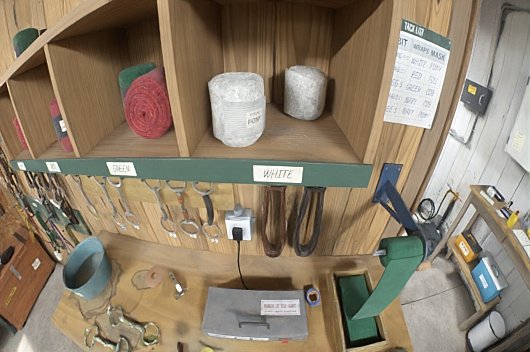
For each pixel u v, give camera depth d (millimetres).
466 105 1324
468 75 1239
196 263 714
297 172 253
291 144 290
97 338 403
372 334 474
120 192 573
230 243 729
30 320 728
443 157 1740
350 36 272
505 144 869
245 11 343
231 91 229
